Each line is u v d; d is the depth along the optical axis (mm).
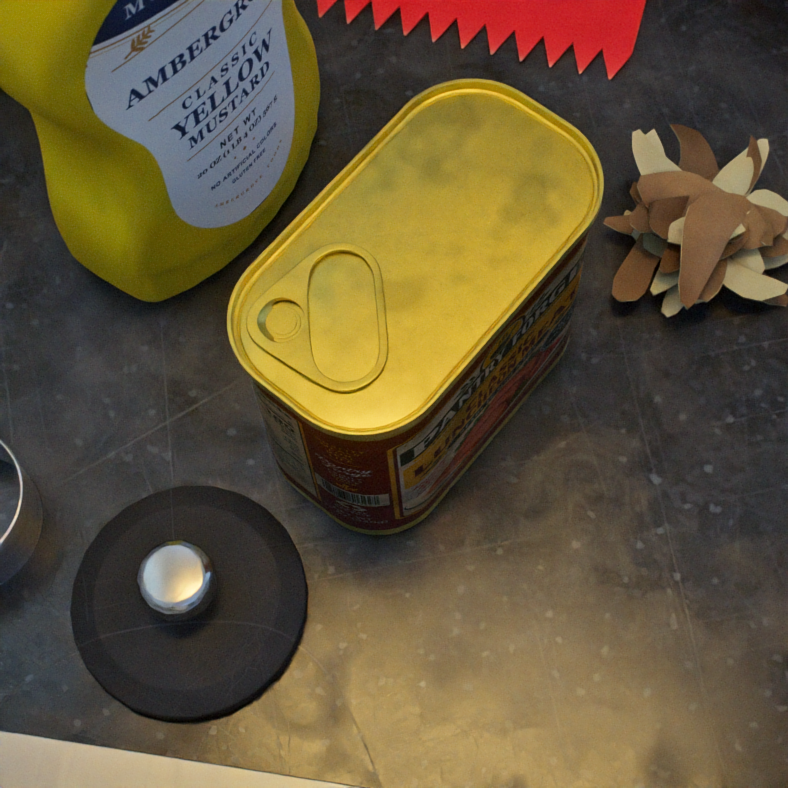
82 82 321
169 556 362
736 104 449
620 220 422
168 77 342
